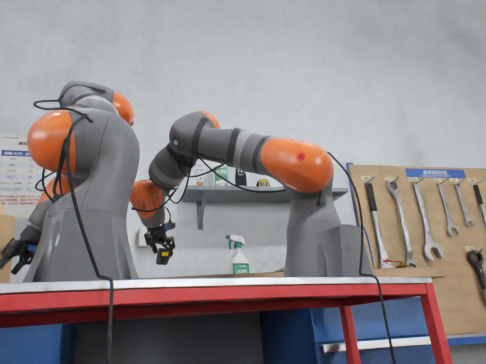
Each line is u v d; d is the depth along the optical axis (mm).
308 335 1566
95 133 1012
